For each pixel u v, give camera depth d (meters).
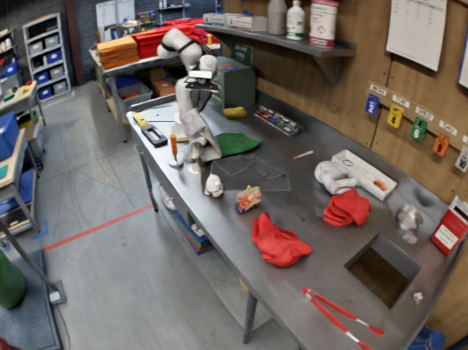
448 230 0.680
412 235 0.768
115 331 1.252
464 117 0.620
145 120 1.405
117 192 2.245
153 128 1.348
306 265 0.736
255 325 1.121
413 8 0.592
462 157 0.640
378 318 0.569
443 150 0.706
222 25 1.322
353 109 1.062
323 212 0.907
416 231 0.807
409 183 0.913
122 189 2.279
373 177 1.059
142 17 5.061
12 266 1.201
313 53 0.852
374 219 0.870
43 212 1.987
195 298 1.493
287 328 0.592
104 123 3.352
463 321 0.715
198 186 1.017
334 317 0.593
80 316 1.287
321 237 0.818
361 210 0.838
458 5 0.451
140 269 1.638
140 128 1.394
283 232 0.825
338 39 0.961
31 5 3.260
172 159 1.137
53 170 2.501
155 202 1.821
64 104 4.126
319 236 0.822
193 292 1.526
